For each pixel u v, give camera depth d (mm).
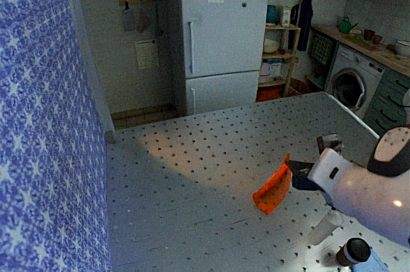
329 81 2152
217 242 581
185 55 1386
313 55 2279
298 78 2637
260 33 1419
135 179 765
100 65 1880
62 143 426
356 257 413
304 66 2541
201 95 1615
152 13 1730
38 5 355
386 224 202
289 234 583
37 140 314
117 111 2234
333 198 309
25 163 262
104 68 1910
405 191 198
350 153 832
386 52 1554
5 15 248
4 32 244
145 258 541
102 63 1874
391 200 204
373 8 1785
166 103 2347
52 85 415
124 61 1929
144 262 531
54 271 252
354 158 804
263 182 745
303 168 473
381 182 232
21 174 245
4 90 235
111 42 1782
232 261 533
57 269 260
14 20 270
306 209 645
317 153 842
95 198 571
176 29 1470
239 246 568
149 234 601
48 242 263
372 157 262
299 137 923
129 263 525
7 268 178
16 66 270
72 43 595
